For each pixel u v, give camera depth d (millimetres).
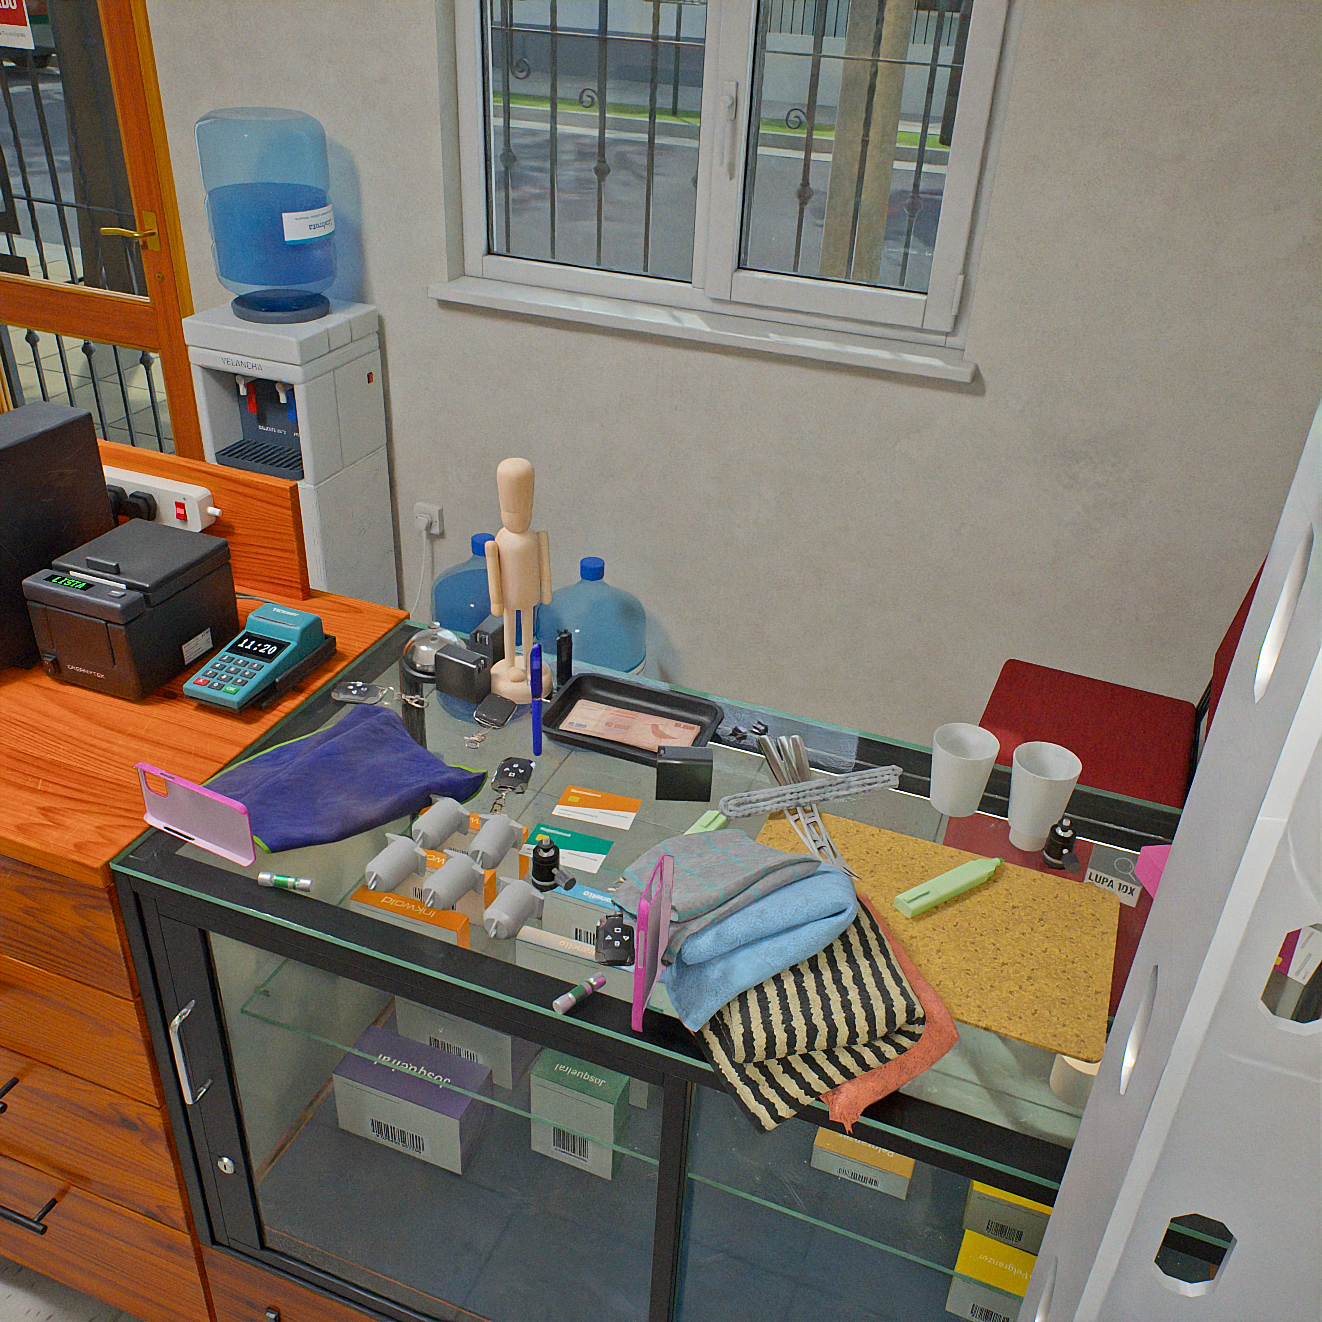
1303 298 2248
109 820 1273
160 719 1433
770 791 1332
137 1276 1628
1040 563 2662
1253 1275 160
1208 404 2389
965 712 2900
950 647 2834
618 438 2896
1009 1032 1075
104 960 1297
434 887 1162
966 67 2318
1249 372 2337
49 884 1267
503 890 1163
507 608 1456
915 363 2508
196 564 1486
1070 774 1311
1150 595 2607
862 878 1241
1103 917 1208
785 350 2595
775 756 1400
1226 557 2513
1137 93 2193
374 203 2842
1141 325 2367
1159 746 2369
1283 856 131
